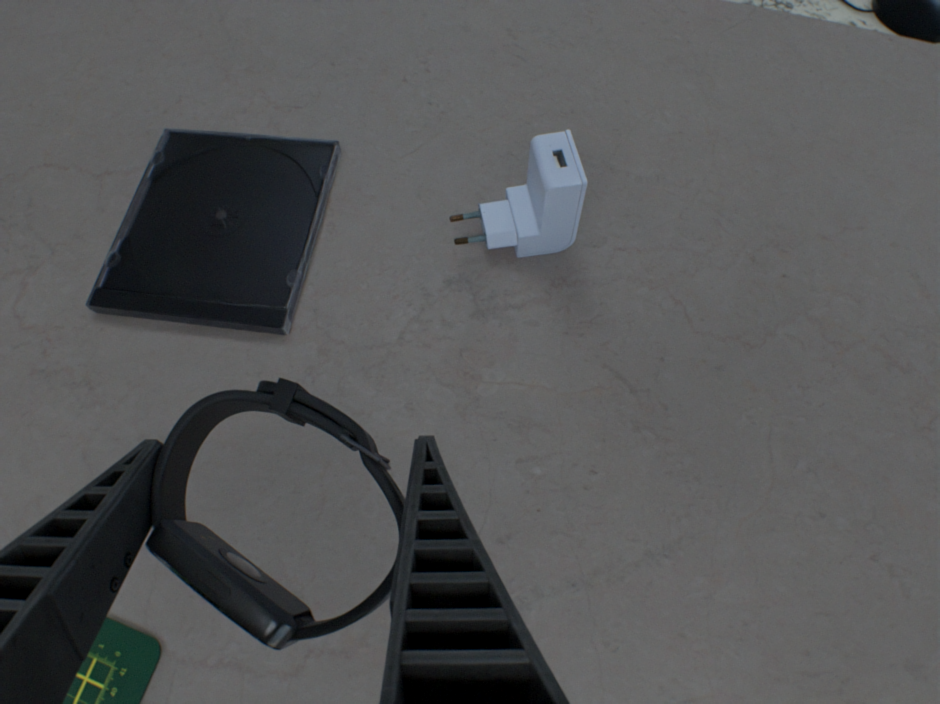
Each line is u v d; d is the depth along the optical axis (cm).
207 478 35.7
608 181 44.2
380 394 37.7
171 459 17.2
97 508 14.9
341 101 47.8
